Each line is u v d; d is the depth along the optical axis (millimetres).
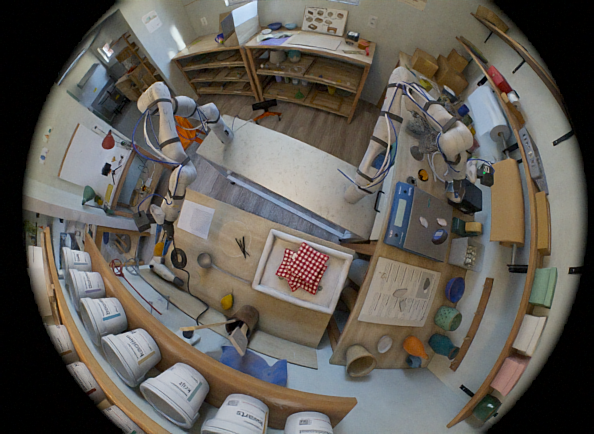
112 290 237
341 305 1343
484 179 321
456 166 354
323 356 635
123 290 244
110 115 1926
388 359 567
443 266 645
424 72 870
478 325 387
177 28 764
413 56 874
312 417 179
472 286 553
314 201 905
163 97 312
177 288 698
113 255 1487
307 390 382
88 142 562
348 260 702
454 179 430
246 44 978
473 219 685
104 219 798
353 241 1440
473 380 209
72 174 459
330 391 391
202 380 201
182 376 172
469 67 612
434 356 545
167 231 475
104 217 796
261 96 1723
